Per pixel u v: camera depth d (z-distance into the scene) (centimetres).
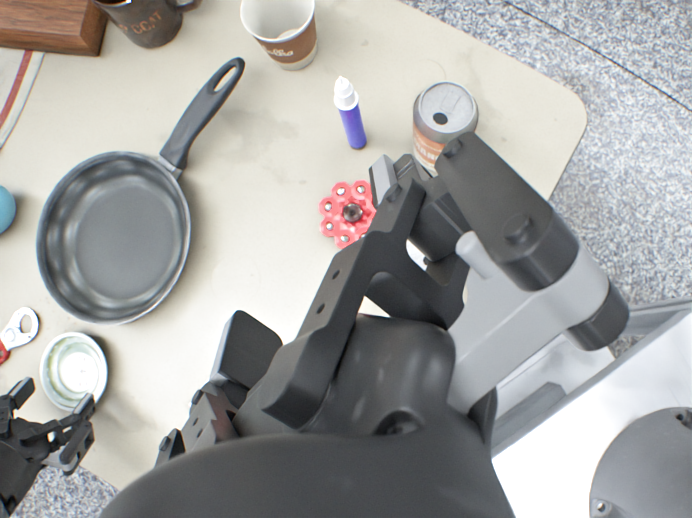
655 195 134.2
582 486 66.7
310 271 60.5
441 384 8.2
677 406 66.4
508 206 8.4
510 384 121.3
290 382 9.1
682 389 66.2
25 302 59.7
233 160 59.4
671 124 133.1
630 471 60.7
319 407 9.4
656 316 79.2
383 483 6.3
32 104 58.1
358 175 59.9
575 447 66.3
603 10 130.6
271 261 60.3
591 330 8.4
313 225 60.2
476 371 8.7
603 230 134.5
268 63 58.7
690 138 133.4
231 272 60.2
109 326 60.2
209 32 58.2
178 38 58.1
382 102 59.4
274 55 54.4
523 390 121.5
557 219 7.4
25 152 58.5
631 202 134.2
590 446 66.4
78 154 58.7
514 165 60.3
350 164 59.8
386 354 8.9
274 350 19.0
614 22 130.8
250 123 59.2
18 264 59.3
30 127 58.3
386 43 58.9
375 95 59.3
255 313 60.6
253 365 17.5
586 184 133.6
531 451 66.2
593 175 133.5
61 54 57.8
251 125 59.2
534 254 7.4
